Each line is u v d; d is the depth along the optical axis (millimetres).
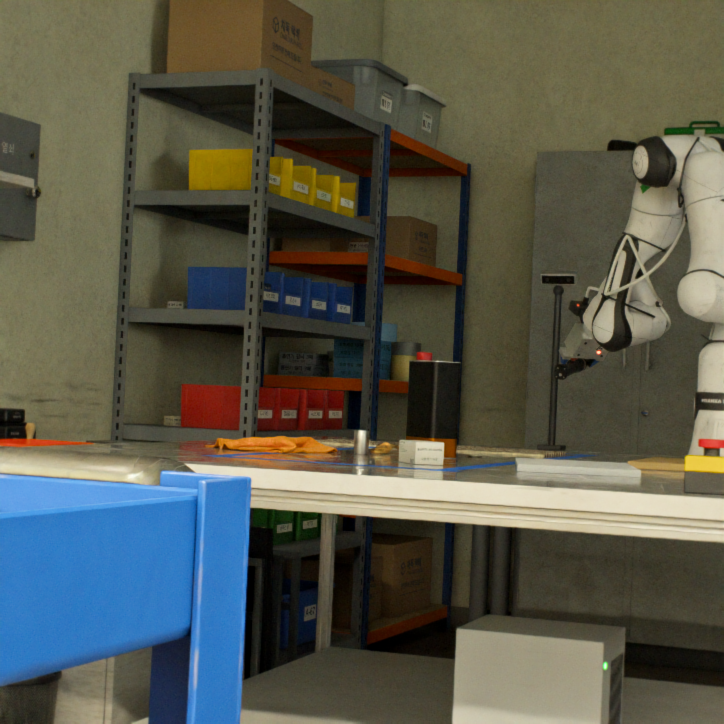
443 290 6317
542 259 5701
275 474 2434
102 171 4507
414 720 3304
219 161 4565
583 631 3071
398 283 6225
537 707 2981
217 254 5178
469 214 6287
